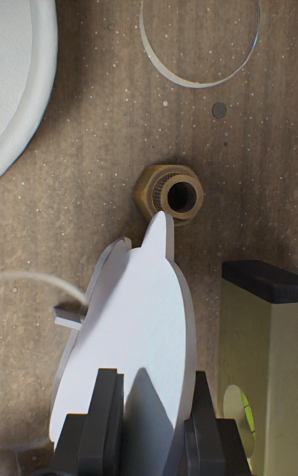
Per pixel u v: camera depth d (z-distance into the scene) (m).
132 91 0.221
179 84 0.226
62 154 0.217
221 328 0.250
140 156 0.227
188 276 0.244
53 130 0.215
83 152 0.220
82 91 0.215
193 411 0.110
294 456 0.215
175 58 0.224
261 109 0.240
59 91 0.213
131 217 0.231
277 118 0.244
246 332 0.223
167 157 0.231
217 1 0.226
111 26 0.214
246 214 0.248
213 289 0.249
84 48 0.213
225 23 0.228
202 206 0.240
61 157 0.217
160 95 0.225
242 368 0.229
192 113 0.231
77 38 0.211
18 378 0.228
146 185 0.208
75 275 0.228
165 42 0.222
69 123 0.216
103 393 0.116
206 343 0.253
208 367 0.256
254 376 0.217
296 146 0.249
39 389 0.232
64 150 0.217
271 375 0.205
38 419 0.234
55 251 0.223
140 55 0.220
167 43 0.222
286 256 0.258
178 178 0.200
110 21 0.214
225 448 0.110
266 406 0.208
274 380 0.206
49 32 0.138
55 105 0.213
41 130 0.213
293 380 0.209
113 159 0.224
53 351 0.231
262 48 0.235
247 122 0.239
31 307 0.225
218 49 0.229
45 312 0.227
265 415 0.209
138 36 0.218
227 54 0.231
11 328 0.224
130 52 0.218
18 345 0.226
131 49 0.218
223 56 0.231
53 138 0.215
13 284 0.221
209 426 0.104
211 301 0.250
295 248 0.259
